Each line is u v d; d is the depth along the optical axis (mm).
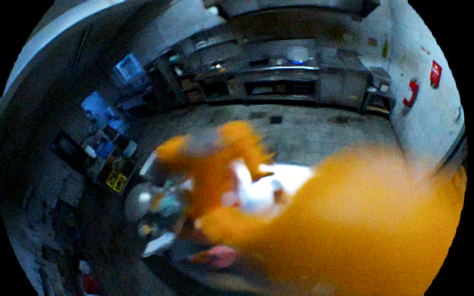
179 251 696
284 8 1214
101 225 2069
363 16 651
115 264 1468
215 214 229
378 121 1520
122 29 1952
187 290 1121
